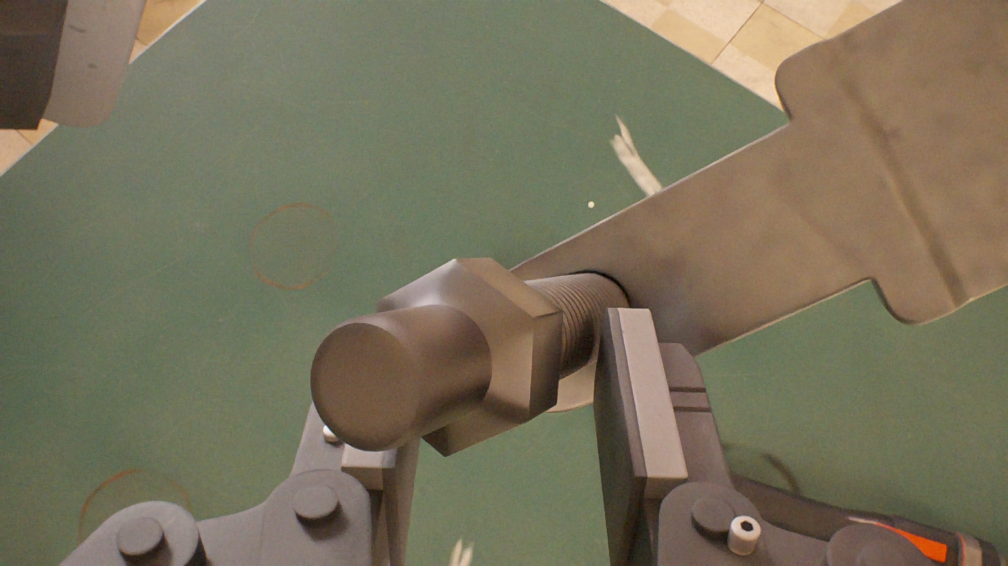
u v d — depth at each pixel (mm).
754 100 576
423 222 527
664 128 563
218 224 522
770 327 503
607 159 551
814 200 139
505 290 98
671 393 112
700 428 107
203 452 461
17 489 448
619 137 558
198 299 500
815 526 425
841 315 508
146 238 517
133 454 459
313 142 550
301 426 470
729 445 472
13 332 487
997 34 128
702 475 100
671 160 552
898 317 134
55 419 466
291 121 556
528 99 569
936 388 490
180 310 497
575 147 554
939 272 132
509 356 94
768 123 568
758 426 477
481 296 96
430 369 80
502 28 595
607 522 114
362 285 507
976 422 481
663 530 86
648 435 100
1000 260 130
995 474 468
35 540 437
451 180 540
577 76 579
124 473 454
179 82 568
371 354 80
